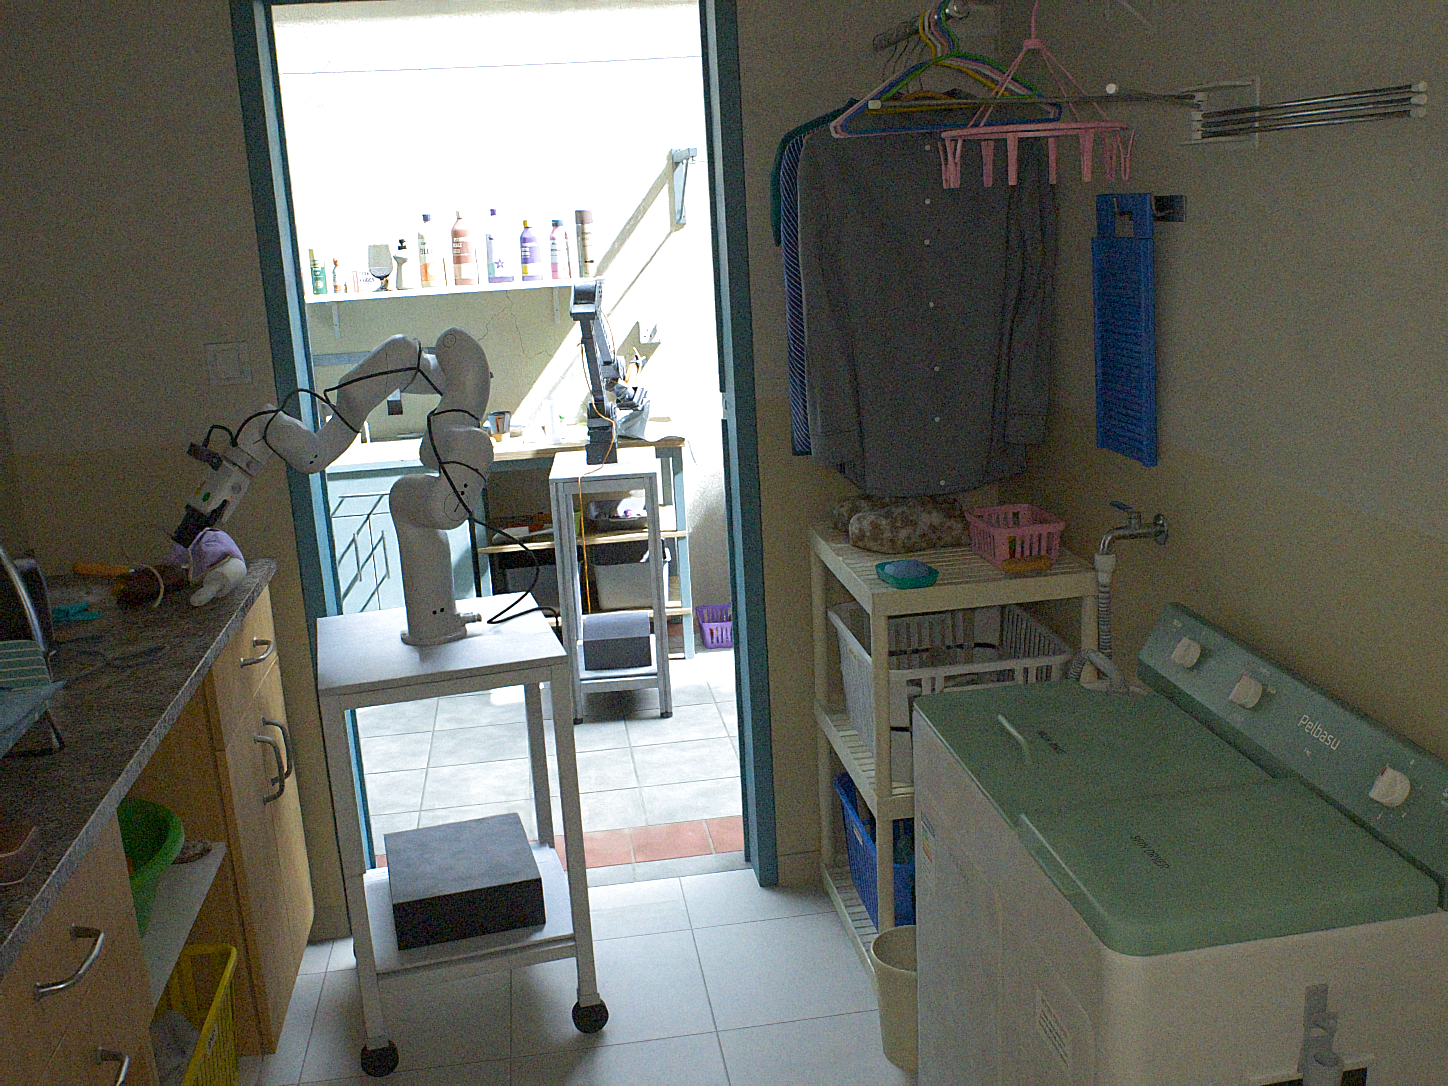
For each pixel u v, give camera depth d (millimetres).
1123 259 2231
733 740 4081
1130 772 1779
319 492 2924
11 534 2661
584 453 4453
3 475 2645
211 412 2749
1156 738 1883
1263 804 1604
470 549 4608
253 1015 2442
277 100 2757
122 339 2690
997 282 2556
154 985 1906
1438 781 1473
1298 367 1795
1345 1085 1437
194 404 2741
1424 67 1480
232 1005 2360
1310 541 1803
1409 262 1542
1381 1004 1420
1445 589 1531
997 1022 1761
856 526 2740
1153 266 2147
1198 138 1930
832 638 3068
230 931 2398
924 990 2132
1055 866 1497
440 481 2452
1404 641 1616
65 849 1502
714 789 3744
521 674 2441
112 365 2698
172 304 2689
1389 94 1547
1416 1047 1442
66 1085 1476
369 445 4801
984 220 2553
